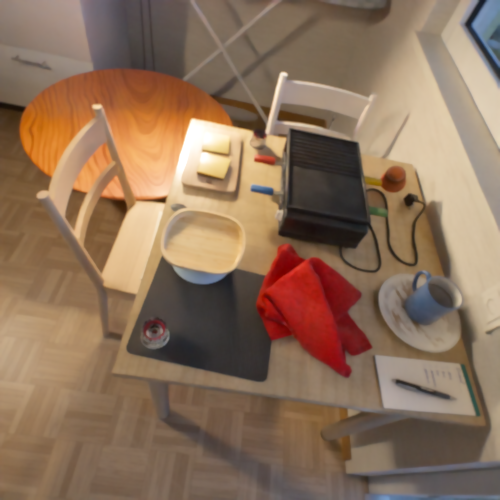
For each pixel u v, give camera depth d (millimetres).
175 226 765
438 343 774
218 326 714
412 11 1401
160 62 2242
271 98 2369
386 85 1528
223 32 2062
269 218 912
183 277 759
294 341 728
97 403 1263
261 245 857
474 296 809
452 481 881
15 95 1880
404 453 963
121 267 1090
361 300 816
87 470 1149
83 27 1564
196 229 770
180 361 662
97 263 1579
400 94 1376
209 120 1645
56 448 1168
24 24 1576
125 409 1267
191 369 660
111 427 1228
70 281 1508
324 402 670
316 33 2020
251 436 1288
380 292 816
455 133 939
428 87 1176
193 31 2073
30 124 1422
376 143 1522
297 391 671
